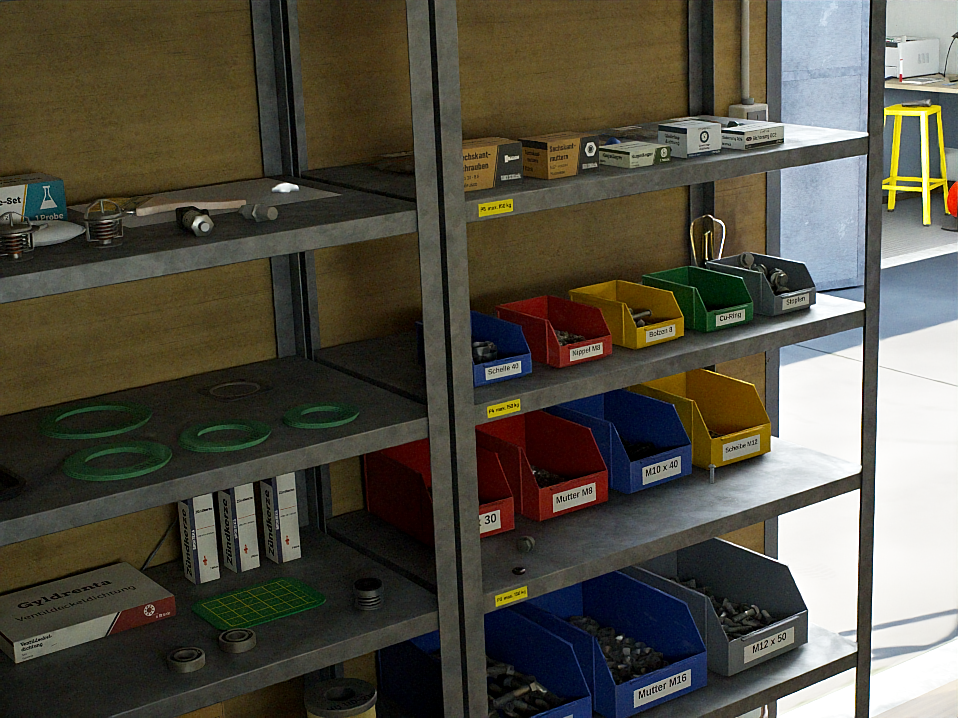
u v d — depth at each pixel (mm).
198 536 2518
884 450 5568
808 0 7405
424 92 2207
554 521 2728
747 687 2870
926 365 6543
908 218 9504
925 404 6046
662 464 2856
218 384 2523
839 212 7729
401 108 2732
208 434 2286
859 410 6012
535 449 2942
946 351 6728
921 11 10126
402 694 2836
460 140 2256
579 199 2403
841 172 7680
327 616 2397
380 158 2728
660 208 3109
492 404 2385
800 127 2869
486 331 2581
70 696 2182
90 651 2316
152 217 2272
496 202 2317
